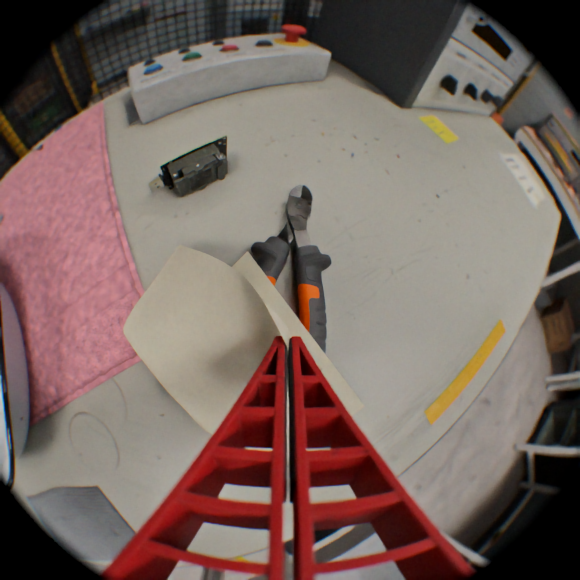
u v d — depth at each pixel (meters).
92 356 0.156
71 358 0.152
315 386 0.081
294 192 0.218
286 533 0.136
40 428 0.125
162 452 0.148
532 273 0.253
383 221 0.228
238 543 0.127
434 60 0.199
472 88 0.264
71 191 0.196
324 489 0.153
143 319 0.151
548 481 0.505
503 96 0.326
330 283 0.203
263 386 0.081
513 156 0.374
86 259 0.179
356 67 0.321
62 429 0.133
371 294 0.204
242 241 0.204
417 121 0.307
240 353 0.127
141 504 0.127
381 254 0.217
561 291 1.185
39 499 0.084
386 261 0.215
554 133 0.548
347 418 0.064
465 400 0.186
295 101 0.275
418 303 0.208
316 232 0.215
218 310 0.124
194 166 0.181
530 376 1.065
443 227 0.240
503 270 0.240
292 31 0.220
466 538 0.663
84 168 0.207
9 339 0.108
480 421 0.948
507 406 0.986
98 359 0.157
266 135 0.245
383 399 0.180
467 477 0.840
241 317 0.119
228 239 0.203
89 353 0.157
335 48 0.319
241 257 0.183
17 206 0.181
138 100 0.196
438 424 0.177
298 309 0.194
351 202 0.230
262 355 0.128
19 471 0.089
